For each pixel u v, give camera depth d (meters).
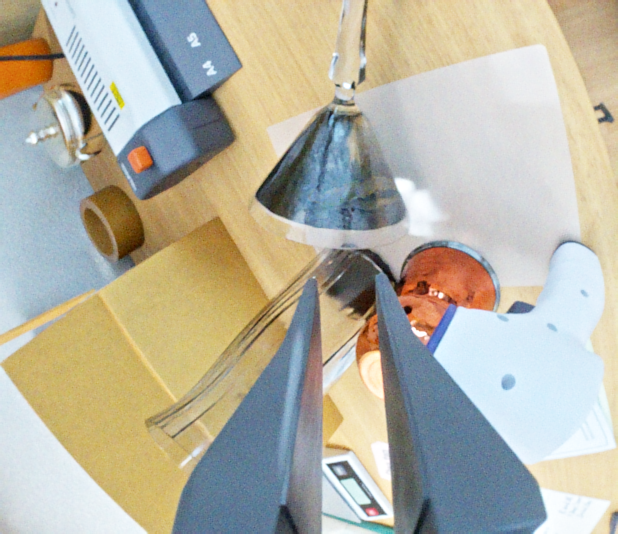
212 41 0.277
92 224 0.528
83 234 0.552
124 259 0.597
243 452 0.072
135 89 0.278
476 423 0.071
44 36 0.427
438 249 0.268
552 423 0.115
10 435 0.420
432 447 0.068
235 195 0.372
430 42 0.203
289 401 0.081
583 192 0.197
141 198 0.341
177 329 0.348
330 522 0.650
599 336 0.232
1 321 0.444
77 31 0.267
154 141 0.290
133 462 0.275
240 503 0.062
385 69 0.228
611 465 0.273
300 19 0.238
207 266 0.383
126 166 0.324
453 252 0.261
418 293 0.245
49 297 0.501
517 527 0.052
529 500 0.055
